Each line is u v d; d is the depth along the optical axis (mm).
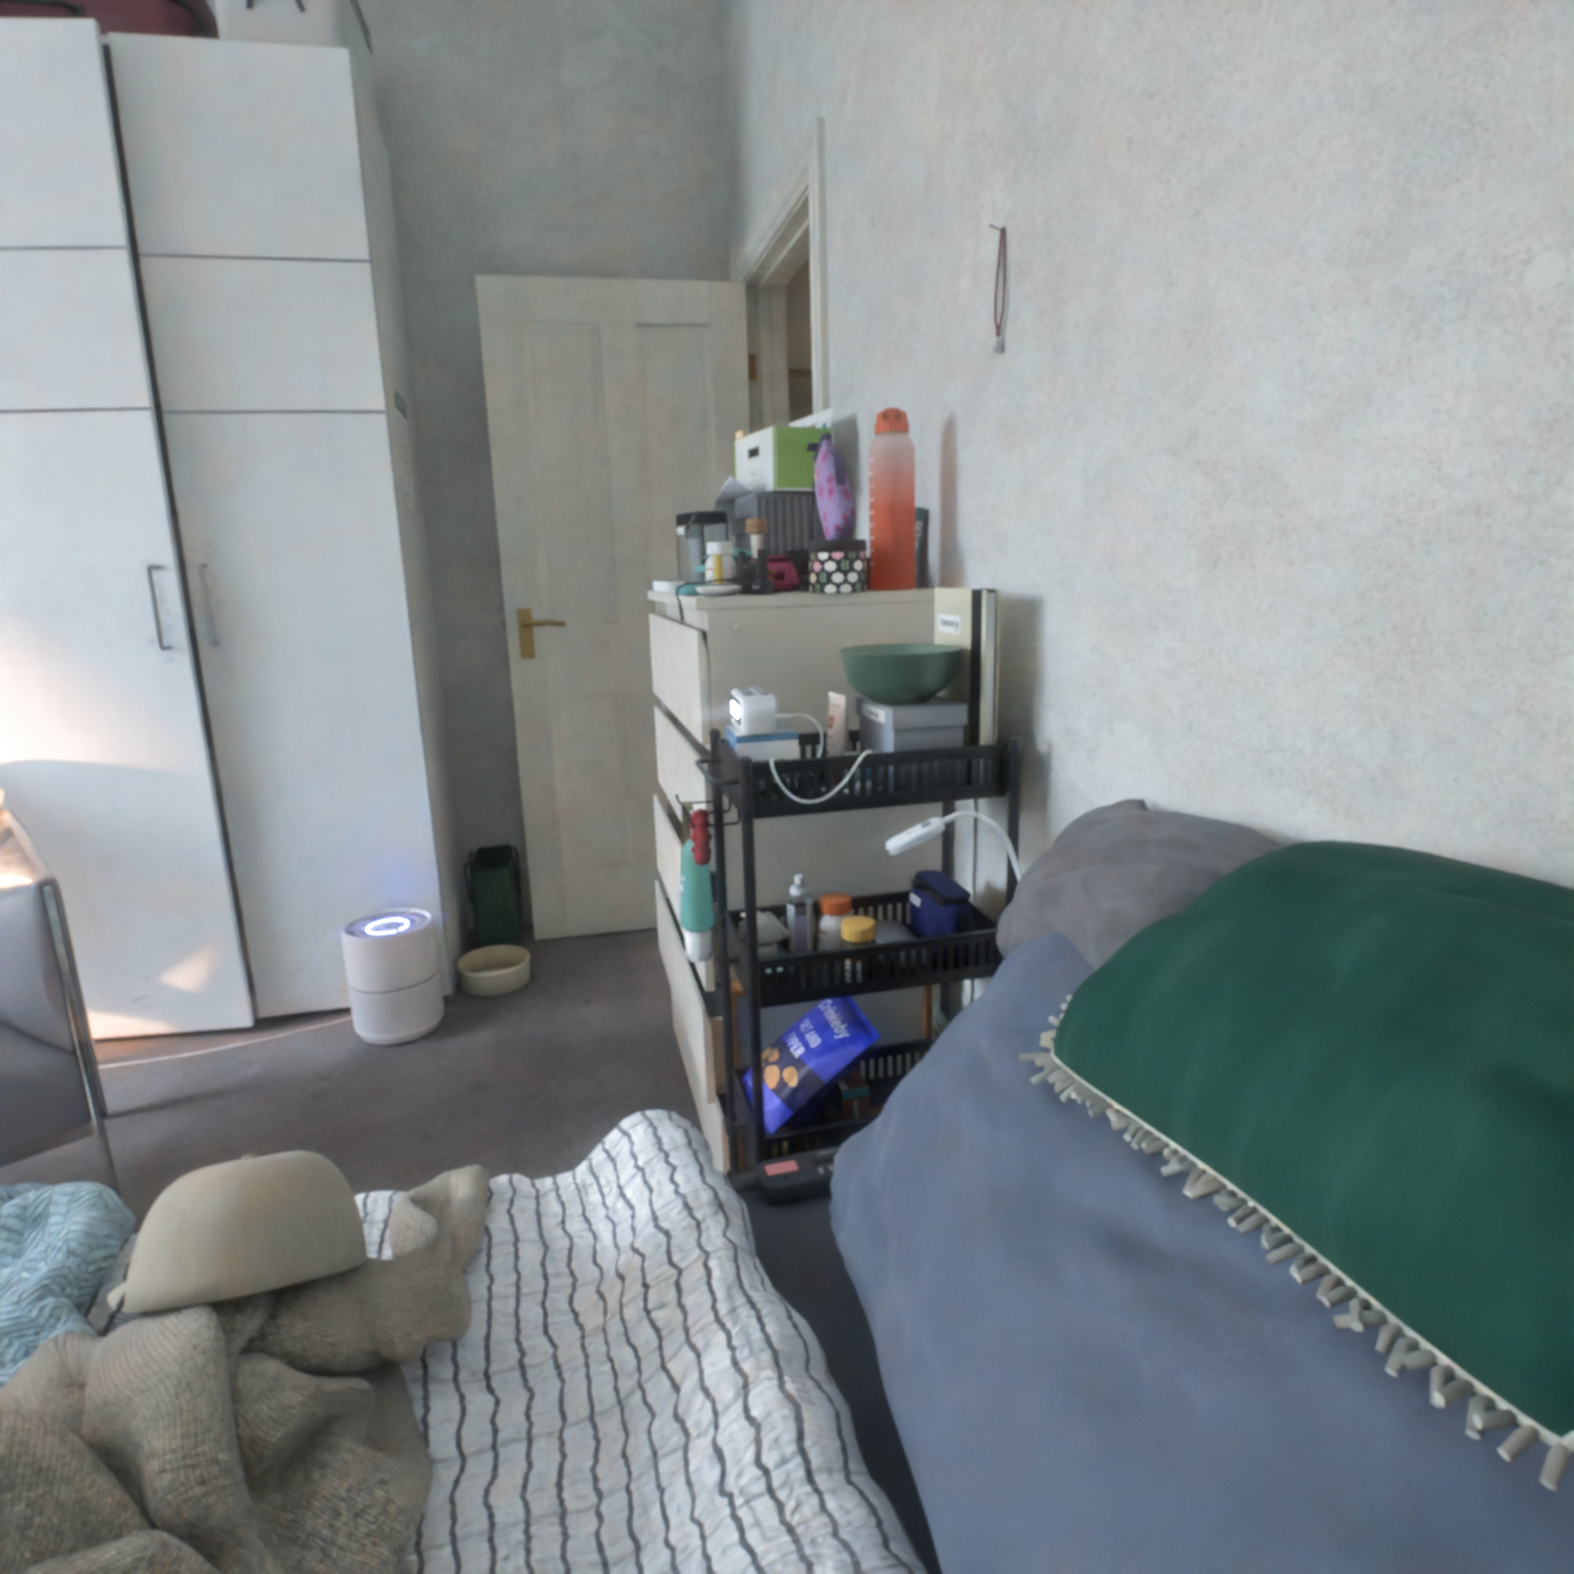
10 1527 554
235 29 2113
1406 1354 392
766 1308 749
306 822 2439
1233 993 557
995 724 1279
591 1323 805
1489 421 639
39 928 1449
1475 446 651
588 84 2753
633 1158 974
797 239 2376
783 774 1210
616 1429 713
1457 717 682
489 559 2967
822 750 1408
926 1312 645
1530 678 627
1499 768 654
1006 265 1270
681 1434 681
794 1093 1335
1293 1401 437
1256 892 612
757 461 1946
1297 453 808
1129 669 1075
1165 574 998
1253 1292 497
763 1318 740
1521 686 634
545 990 2692
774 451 1858
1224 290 876
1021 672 1325
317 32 2147
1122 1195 598
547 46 2707
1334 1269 445
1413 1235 400
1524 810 638
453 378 2834
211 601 2279
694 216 2900
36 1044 1506
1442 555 683
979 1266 633
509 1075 2237
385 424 2290
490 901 2889
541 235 2809
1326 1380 435
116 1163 1922
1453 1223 386
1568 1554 352
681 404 2799
